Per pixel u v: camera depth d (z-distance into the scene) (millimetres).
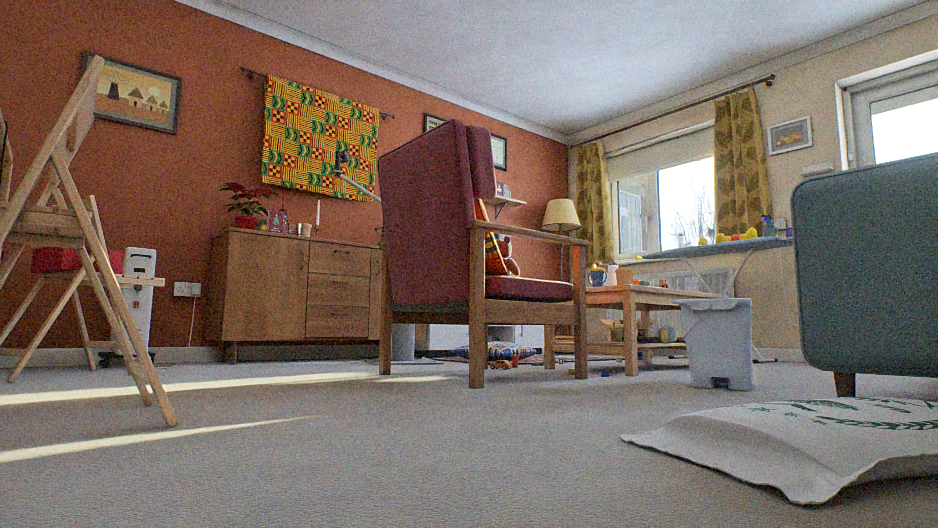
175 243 3129
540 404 1446
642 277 4721
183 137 3214
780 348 3856
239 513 573
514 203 4853
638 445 934
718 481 712
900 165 1092
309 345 3603
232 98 3429
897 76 3587
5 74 2694
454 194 1950
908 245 1061
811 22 3548
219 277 3010
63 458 806
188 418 1173
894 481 720
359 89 4067
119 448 876
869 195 1120
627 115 5070
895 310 1064
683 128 4670
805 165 3838
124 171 2995
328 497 630
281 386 1842
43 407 1314
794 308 3810
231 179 3376
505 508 597
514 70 4237
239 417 1192
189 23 3300
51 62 2823
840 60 3720
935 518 576
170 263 3102
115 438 955
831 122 3730
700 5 3374
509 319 1969
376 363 2968
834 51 3755
